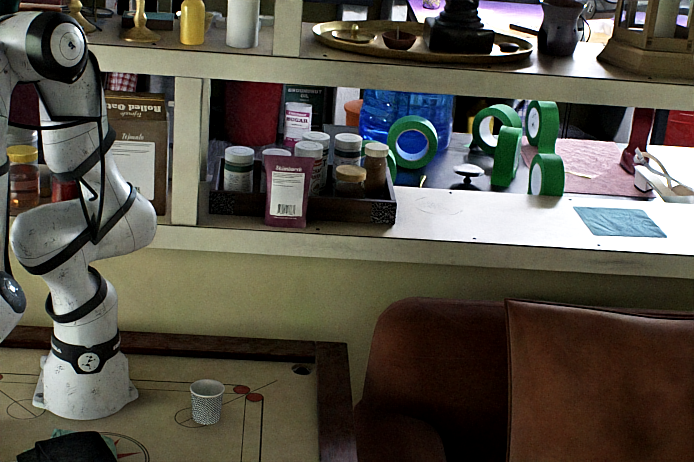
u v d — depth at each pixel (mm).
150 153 2330
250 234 2364
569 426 2051
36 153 2341
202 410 2093
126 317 2467
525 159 3064
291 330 2494
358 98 5459
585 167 3042
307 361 2342
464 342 2227
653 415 2059
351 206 2420
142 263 2422
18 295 1777
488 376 2243
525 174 2960
